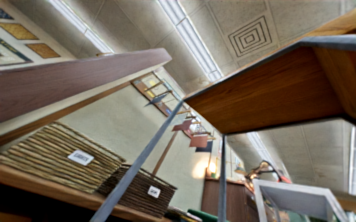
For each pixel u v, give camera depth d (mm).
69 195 297
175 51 2308
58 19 2585
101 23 2350
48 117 608
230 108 660
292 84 472
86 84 564
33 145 329
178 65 2508
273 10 1523
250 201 1147
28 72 427
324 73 414
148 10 1946
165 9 1809
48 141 353
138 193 501
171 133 1310
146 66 979
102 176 428
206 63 2223
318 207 1091
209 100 665
